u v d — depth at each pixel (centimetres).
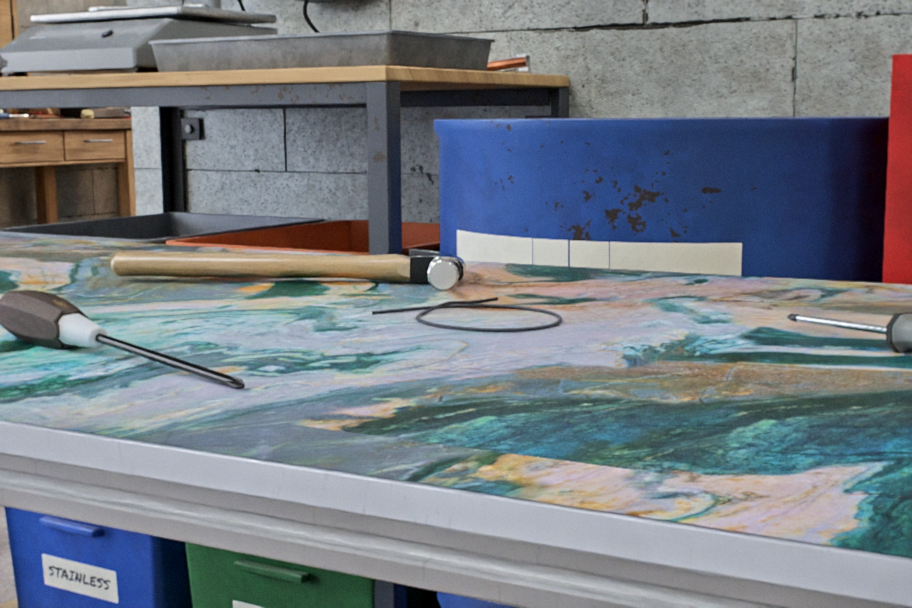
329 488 54.4
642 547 47.7
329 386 71.0
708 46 184.4
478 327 90.5
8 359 79.6
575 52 195.1
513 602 51.9
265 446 58.1
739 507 48.6
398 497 52.7
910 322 78.8
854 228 132.1
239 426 61.9
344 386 70.9
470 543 52.5
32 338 83.3
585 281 115.2
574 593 50.5
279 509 57.1
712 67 184.5
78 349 82.9
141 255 116.0
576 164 130.3
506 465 54.7
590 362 77.4
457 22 204.9
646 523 47.5
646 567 48.8
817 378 72.3
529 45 198.9
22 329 83.8
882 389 69.3
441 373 74.4
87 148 551.7
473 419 63.0
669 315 95.3
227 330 89.9
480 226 140.2
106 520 62.4
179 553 192.2
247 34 203.8
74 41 192.1
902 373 73.5
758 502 49.2
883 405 65.5
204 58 172.9
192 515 60.4
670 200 127.7
